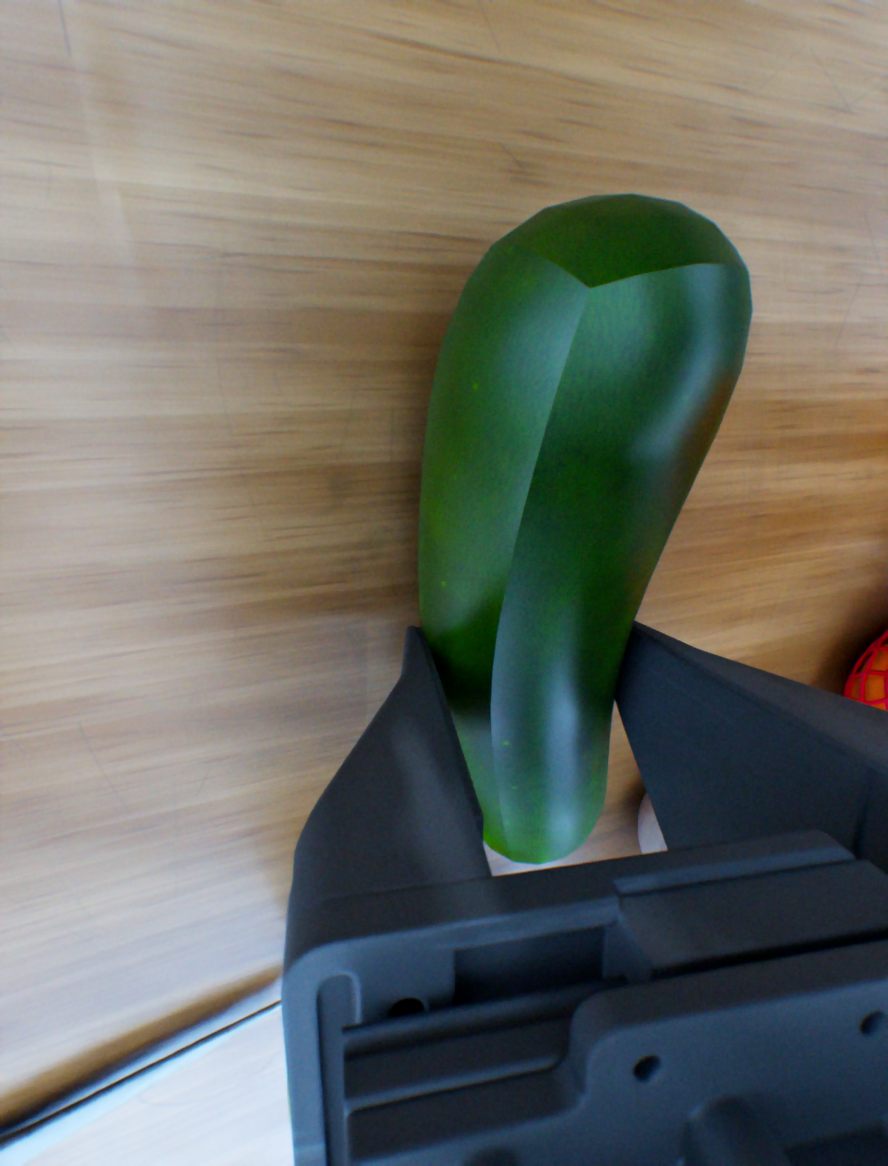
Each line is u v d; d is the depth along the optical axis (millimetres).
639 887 58
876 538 207
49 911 147
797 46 117
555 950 58
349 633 142
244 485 116
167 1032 187
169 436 107
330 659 143
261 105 90
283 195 96
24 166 84
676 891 58
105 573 114
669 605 181
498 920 53
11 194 85
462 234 109
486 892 56
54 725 124
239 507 118
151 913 161
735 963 52
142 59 83
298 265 102
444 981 54
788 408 162
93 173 87
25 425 98
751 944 52
